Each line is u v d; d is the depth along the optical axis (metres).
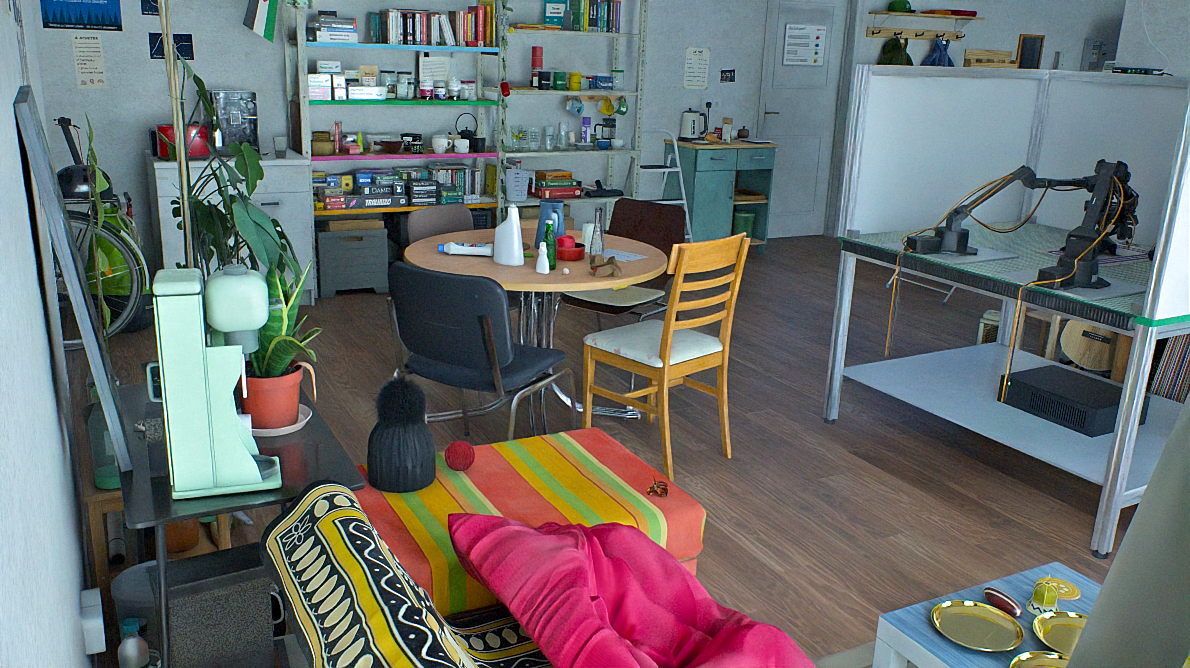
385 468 2.510
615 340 3.821
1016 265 3.702
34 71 5.274
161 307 1.780
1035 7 8.953
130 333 5.224
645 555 2.048
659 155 7.554
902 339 5.660
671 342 3.614
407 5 6.375
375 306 5.910
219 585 2.038
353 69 6.329
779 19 7.839
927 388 4.132
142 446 2.123
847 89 8.230
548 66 6.938
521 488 2.596
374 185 6.136
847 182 4.065
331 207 5.930
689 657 1.936
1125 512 3.619
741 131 7.725
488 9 6.108
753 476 3.797
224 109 5.475
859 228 4.189
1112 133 4.260
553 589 1.803
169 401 1.832
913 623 2.044
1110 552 3.322
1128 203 3.670
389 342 5.243
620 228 4.819
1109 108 4.259
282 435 2.209
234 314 1.832
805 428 4.292
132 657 2.122
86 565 2.871
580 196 6.737
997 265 3.689
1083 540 3.397
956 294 6.754
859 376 4.249
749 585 3.033
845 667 2.644
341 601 1.537
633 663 1.625
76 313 1.879
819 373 5.018
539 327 4.189
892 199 4.239
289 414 2.230
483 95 6.546
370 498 2.496
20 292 1.305
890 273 7.305
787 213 8.413
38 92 5.309
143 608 2.367
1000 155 4.500
